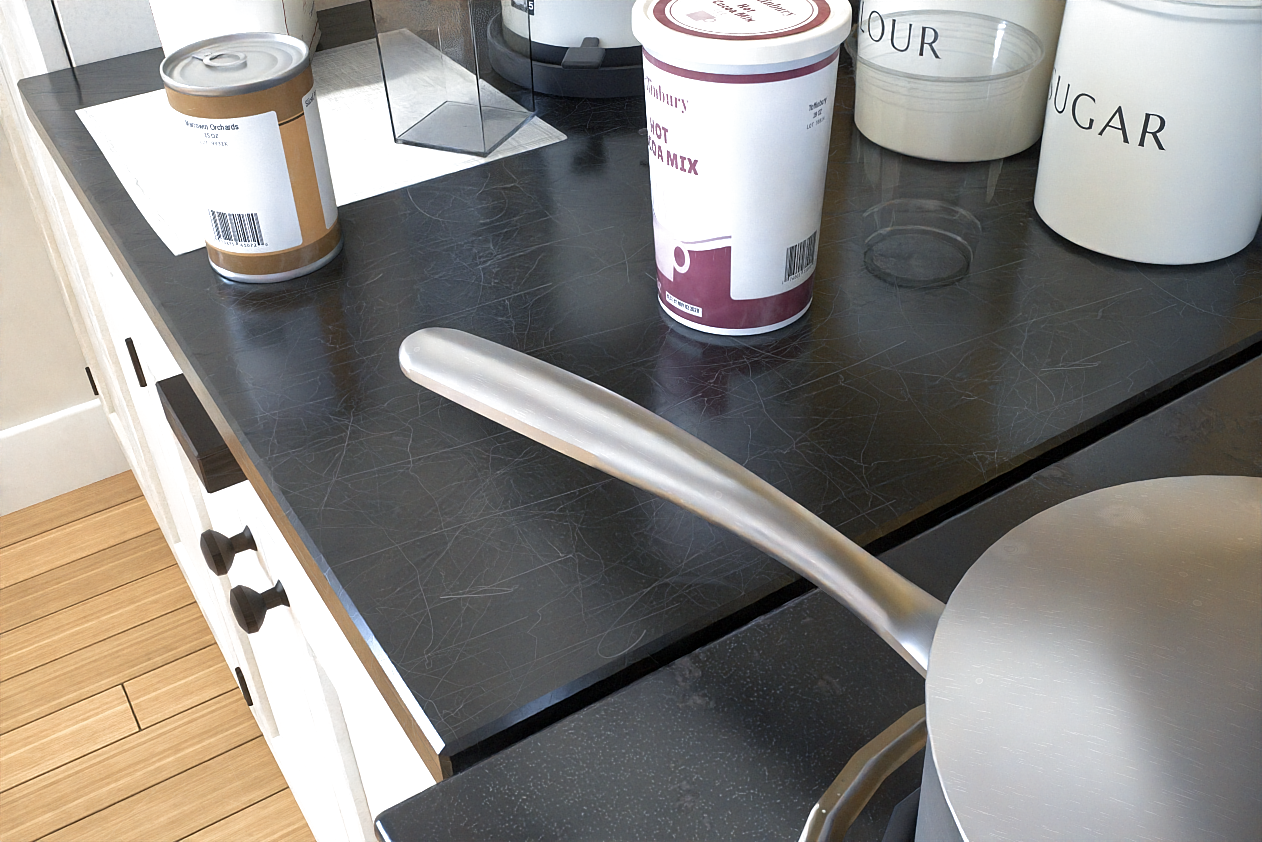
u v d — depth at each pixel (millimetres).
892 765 393
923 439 529
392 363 591
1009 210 695
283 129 613
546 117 823
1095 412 540
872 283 635
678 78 525
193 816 1455
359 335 612
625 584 464
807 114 534
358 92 869
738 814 381
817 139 549
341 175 760
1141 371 564
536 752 403
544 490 510
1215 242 629
